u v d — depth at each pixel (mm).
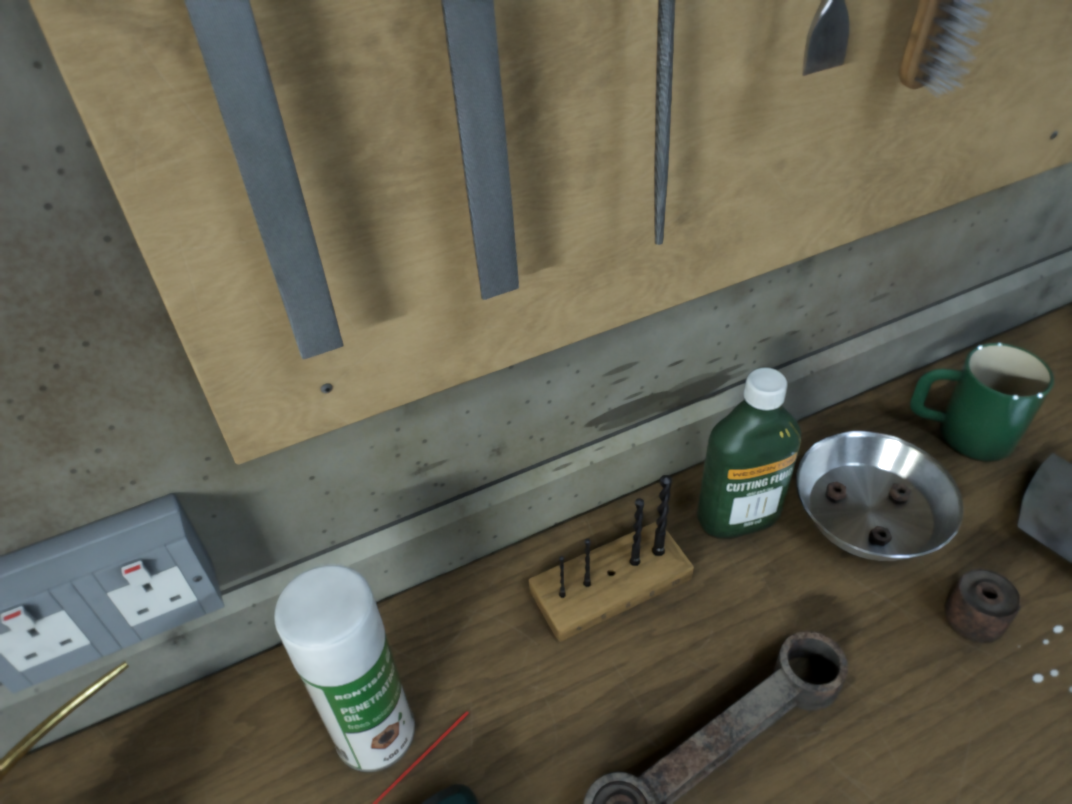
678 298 653
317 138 442
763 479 755
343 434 634
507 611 769
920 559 791
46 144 419
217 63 362
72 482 552
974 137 694
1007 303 979
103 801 664
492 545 816
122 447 552
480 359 598
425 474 706
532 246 554
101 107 386
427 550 774
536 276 572
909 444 837
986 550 795
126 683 702
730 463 735
